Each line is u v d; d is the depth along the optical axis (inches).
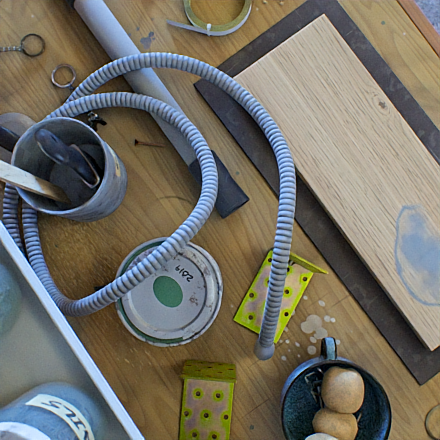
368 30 27.95
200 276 22.46
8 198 26.71
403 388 26.60
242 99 25.73
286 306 26.83
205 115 27.71
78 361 15.44
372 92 26.79
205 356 26.81
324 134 26.66
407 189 26.41
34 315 15.55
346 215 26.35
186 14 28.12
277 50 27.00
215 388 26.56
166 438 26.53
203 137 27.63
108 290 21.61
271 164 27.33
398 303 26.01
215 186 23.65
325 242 27.01
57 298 24.18
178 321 22.34
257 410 26.59
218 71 25.95
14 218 26.84
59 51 28.04
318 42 27.01
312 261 27.10
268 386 26.67
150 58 25.72
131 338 26.91
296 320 26.89
